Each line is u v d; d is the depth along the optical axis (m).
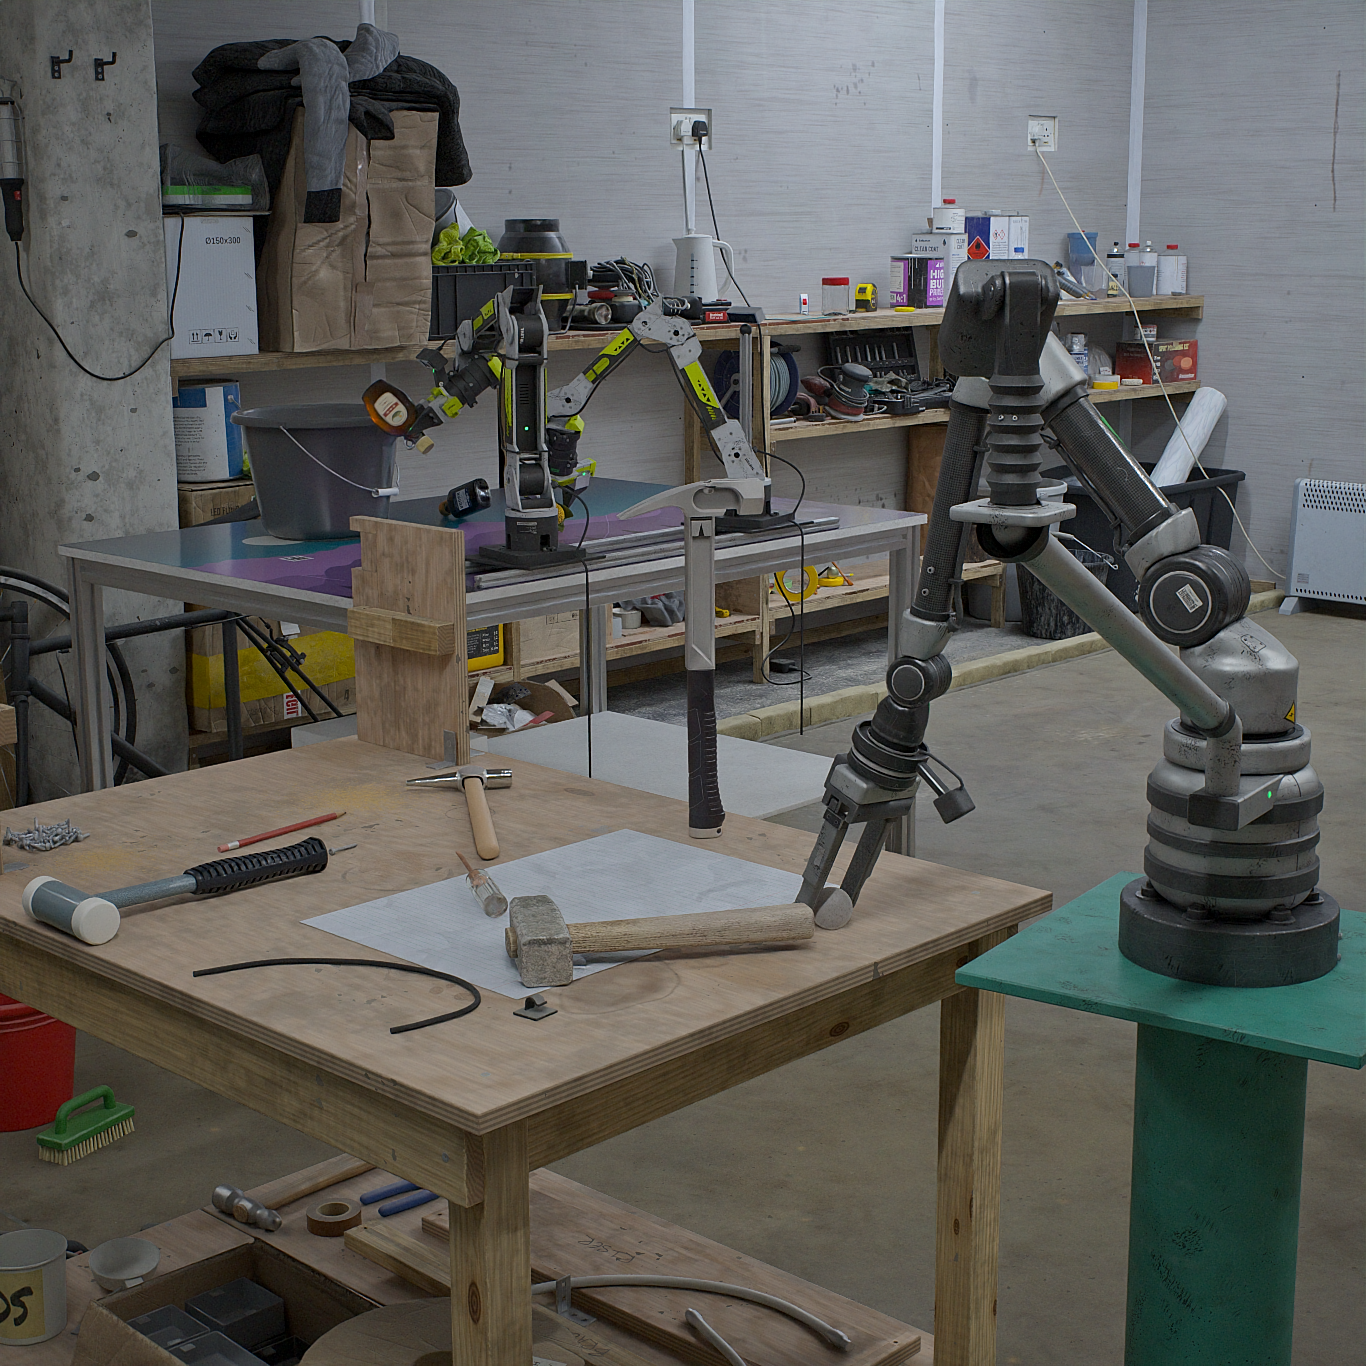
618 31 6.319
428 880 2.154
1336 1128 3.524
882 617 7.553
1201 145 8.080
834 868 2.186
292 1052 1.755
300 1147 3.473
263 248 5.280
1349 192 7.714
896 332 7.309
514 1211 1.685
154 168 4.918
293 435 4.228
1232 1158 1.802
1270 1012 1.699
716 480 2.230
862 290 6.999
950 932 1.995
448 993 1.845
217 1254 2.266
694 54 6.550
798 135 6.928
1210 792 1.692
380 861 2.217
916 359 7.363
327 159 5.113
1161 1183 1.835
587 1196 2.569
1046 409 1.805
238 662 5.197
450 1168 1.653
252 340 5.179
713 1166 3.397
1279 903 1.766
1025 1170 3.377
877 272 7.299
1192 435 8.026
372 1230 2.485
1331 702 6.508
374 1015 1.796
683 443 6.750
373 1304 2.151
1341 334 7.816
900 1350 2.227
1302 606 7.935
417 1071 1.680
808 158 6.977
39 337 4.829
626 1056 1.708
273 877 2.143
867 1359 2.204
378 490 4.307
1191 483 7.802
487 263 5.749
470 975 1.885
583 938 1.894
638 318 4.268
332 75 5.122
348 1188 2.635
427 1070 1.682
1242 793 1.696
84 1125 3.460
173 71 5.302
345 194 5.249
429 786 2.475
